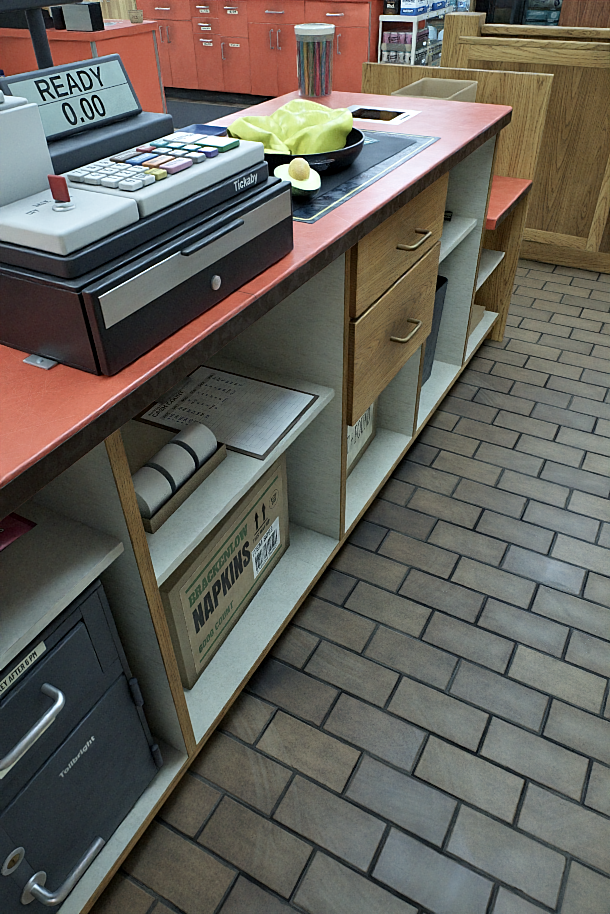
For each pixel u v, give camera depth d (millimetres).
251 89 6038
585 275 3096
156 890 1152
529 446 2100
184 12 5936
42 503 921
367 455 1890
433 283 1621
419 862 1178
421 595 1645
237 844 1207
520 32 2737
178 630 1199
